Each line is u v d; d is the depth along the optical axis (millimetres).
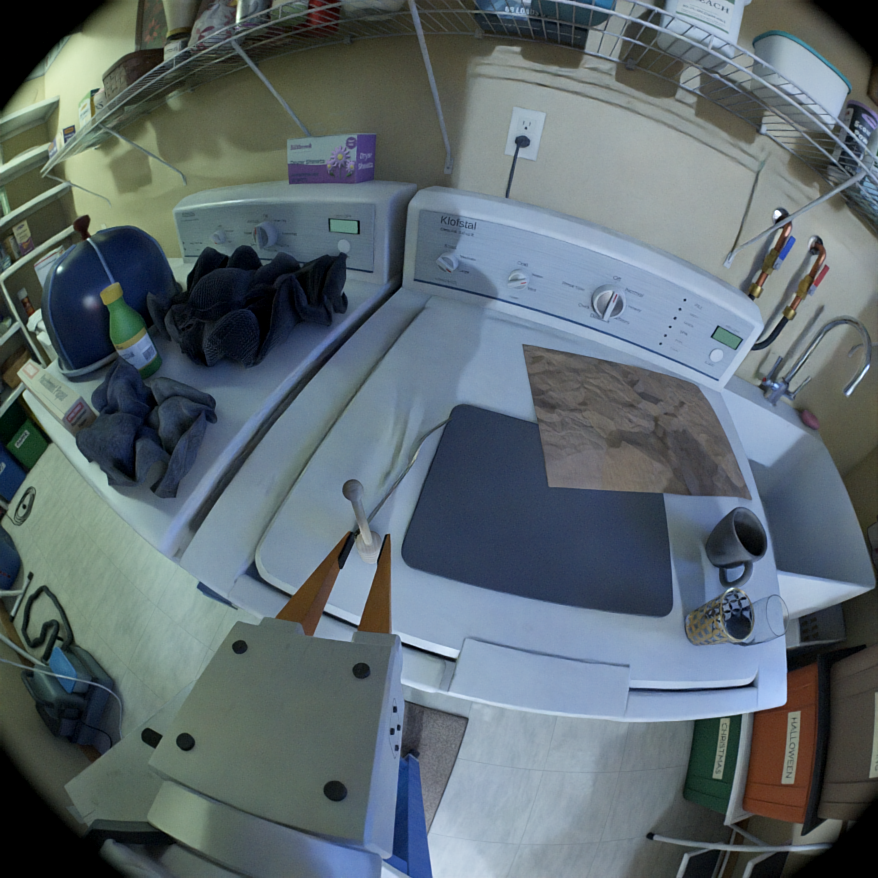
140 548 910
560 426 371
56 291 230
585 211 585
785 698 168
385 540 202
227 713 59
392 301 543
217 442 308
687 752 662
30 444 864
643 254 436
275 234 532
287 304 400
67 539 782
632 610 237
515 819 547
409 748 699
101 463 222
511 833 508
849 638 463
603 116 418
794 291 493
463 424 353
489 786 634
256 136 561
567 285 491
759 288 498
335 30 301
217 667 74
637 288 453
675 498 329
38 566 623
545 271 485
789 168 311
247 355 366
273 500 279
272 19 199
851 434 638
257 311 422
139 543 922
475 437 343
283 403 388
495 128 499
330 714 69
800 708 369
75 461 241
